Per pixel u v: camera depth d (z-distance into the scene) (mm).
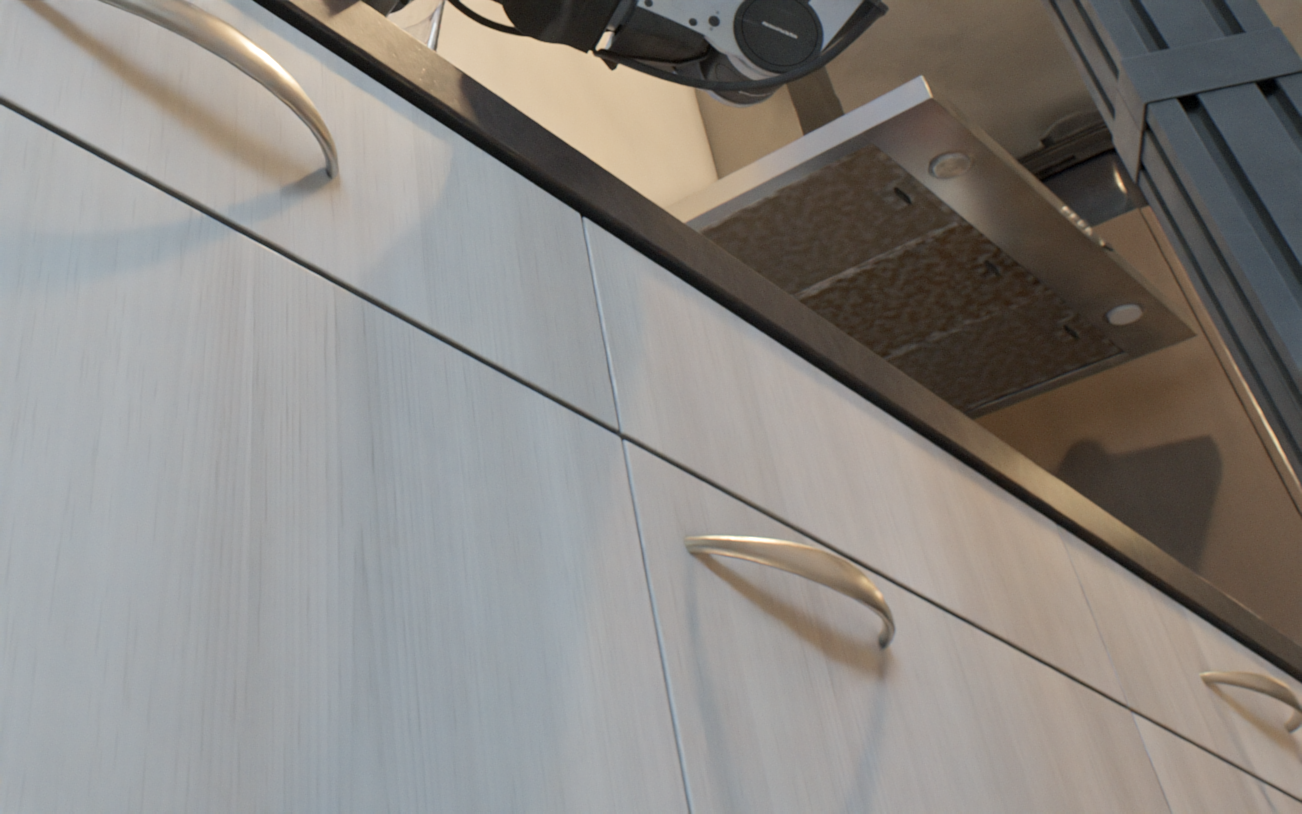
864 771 705
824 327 961
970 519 981
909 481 940
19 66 539
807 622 743
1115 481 2517
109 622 436
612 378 735
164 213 554
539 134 809
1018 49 2993
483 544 586
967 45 2984
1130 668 1050
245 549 491
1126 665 1047
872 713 741
